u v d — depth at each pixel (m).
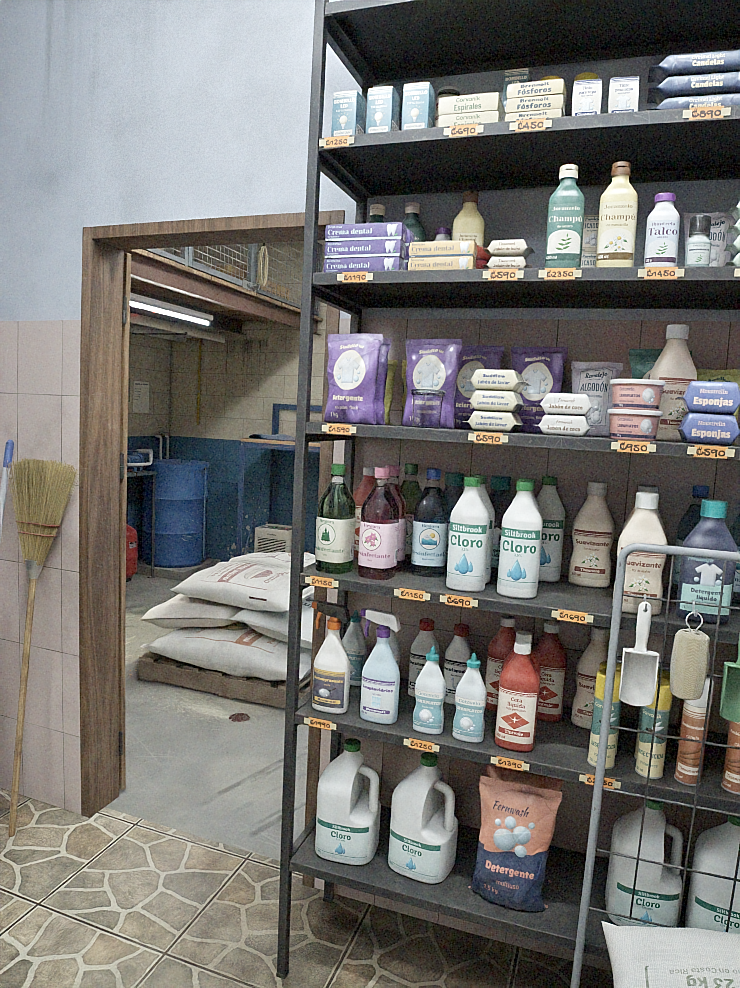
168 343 6.301
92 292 2.187
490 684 1.705
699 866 1.455
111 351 2.297
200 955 1.792
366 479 1.796
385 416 1.763
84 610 2.298
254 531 6.213
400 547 1.662
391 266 1.502
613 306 1.639
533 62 1.650
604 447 1.357
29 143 2.226
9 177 2.266
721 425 1.310
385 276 1.480
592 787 1.775
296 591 1.617
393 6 1.432
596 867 1.717
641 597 1.339
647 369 1.549
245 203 1.975
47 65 2.177
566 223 1.373
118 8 2.068
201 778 2.691
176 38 2.007
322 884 2.079
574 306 1.670
